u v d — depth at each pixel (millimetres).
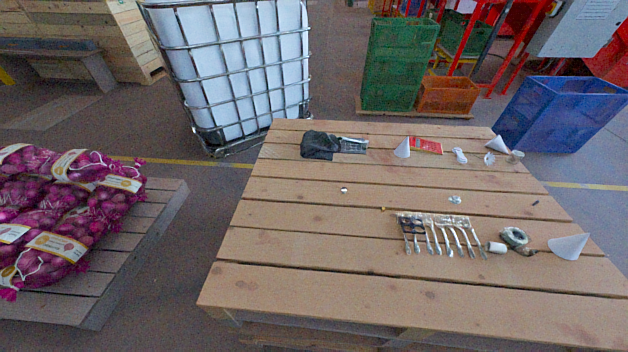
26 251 1045
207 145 2101
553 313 569
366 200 837
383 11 7354
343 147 1071
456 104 2641
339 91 3258
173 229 1587
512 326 549
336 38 5477
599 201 1759
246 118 2048
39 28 3011
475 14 2455
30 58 3100
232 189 1863
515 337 533
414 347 752
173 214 1654
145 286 1310
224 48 1639
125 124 2611
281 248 698
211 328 1159
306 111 2464
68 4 2780
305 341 882
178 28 1437
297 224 762
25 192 1320
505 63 2760
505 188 879
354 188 882
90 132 2490
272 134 1159
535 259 672
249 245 706
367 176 931
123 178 1397
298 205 821
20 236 1118
